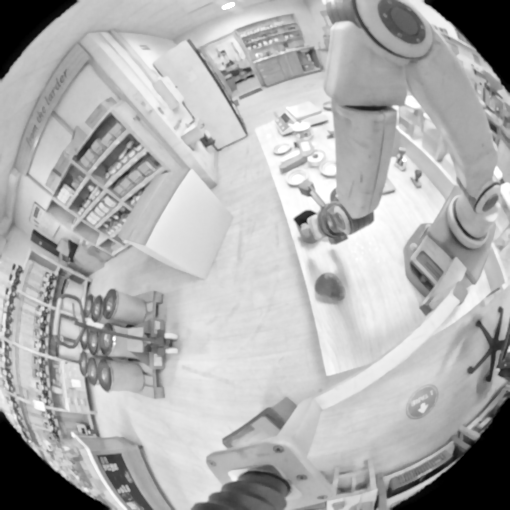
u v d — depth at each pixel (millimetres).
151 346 1491
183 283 1950
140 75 1294
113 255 2988
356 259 510
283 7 2046
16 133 602
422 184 493
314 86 3157
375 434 607
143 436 1152
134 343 1272
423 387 627
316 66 3688
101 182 1734
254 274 1644
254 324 1427
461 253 205
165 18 1177
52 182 1453
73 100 987
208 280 1826
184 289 1905
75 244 2783
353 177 164
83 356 1399
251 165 2431
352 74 76
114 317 1463
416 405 578
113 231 2488
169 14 1093
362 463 478
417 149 479
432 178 461
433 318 147
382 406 718
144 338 1221
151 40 1600
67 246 2769
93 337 1444
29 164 1210
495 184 83
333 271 528
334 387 169
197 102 2259
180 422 1173
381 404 730
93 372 1212
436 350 710
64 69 558
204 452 936
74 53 469
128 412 1383
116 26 621
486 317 514
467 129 64
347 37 54
